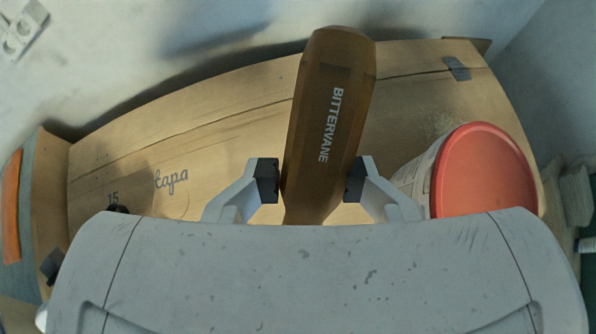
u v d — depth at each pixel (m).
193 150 0.327
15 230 0.190
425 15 0.483
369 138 0.328
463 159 0.172
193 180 0.314
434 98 0.349
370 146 0.325
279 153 0.323
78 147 0.337
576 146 0.405
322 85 0.071
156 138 0.335
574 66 0.304
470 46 0.399
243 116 0.340
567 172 0.381
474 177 0.167
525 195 0.159
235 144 0.328
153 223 0.063
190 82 0.535
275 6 0.393
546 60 0.452
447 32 0.566
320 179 0.085
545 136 0.592
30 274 0.179
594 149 0.296
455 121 0.337
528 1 0.336
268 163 0.100
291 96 0.349
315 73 0.070
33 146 0.257
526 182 0.163
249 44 0.482
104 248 0.053
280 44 0.513
